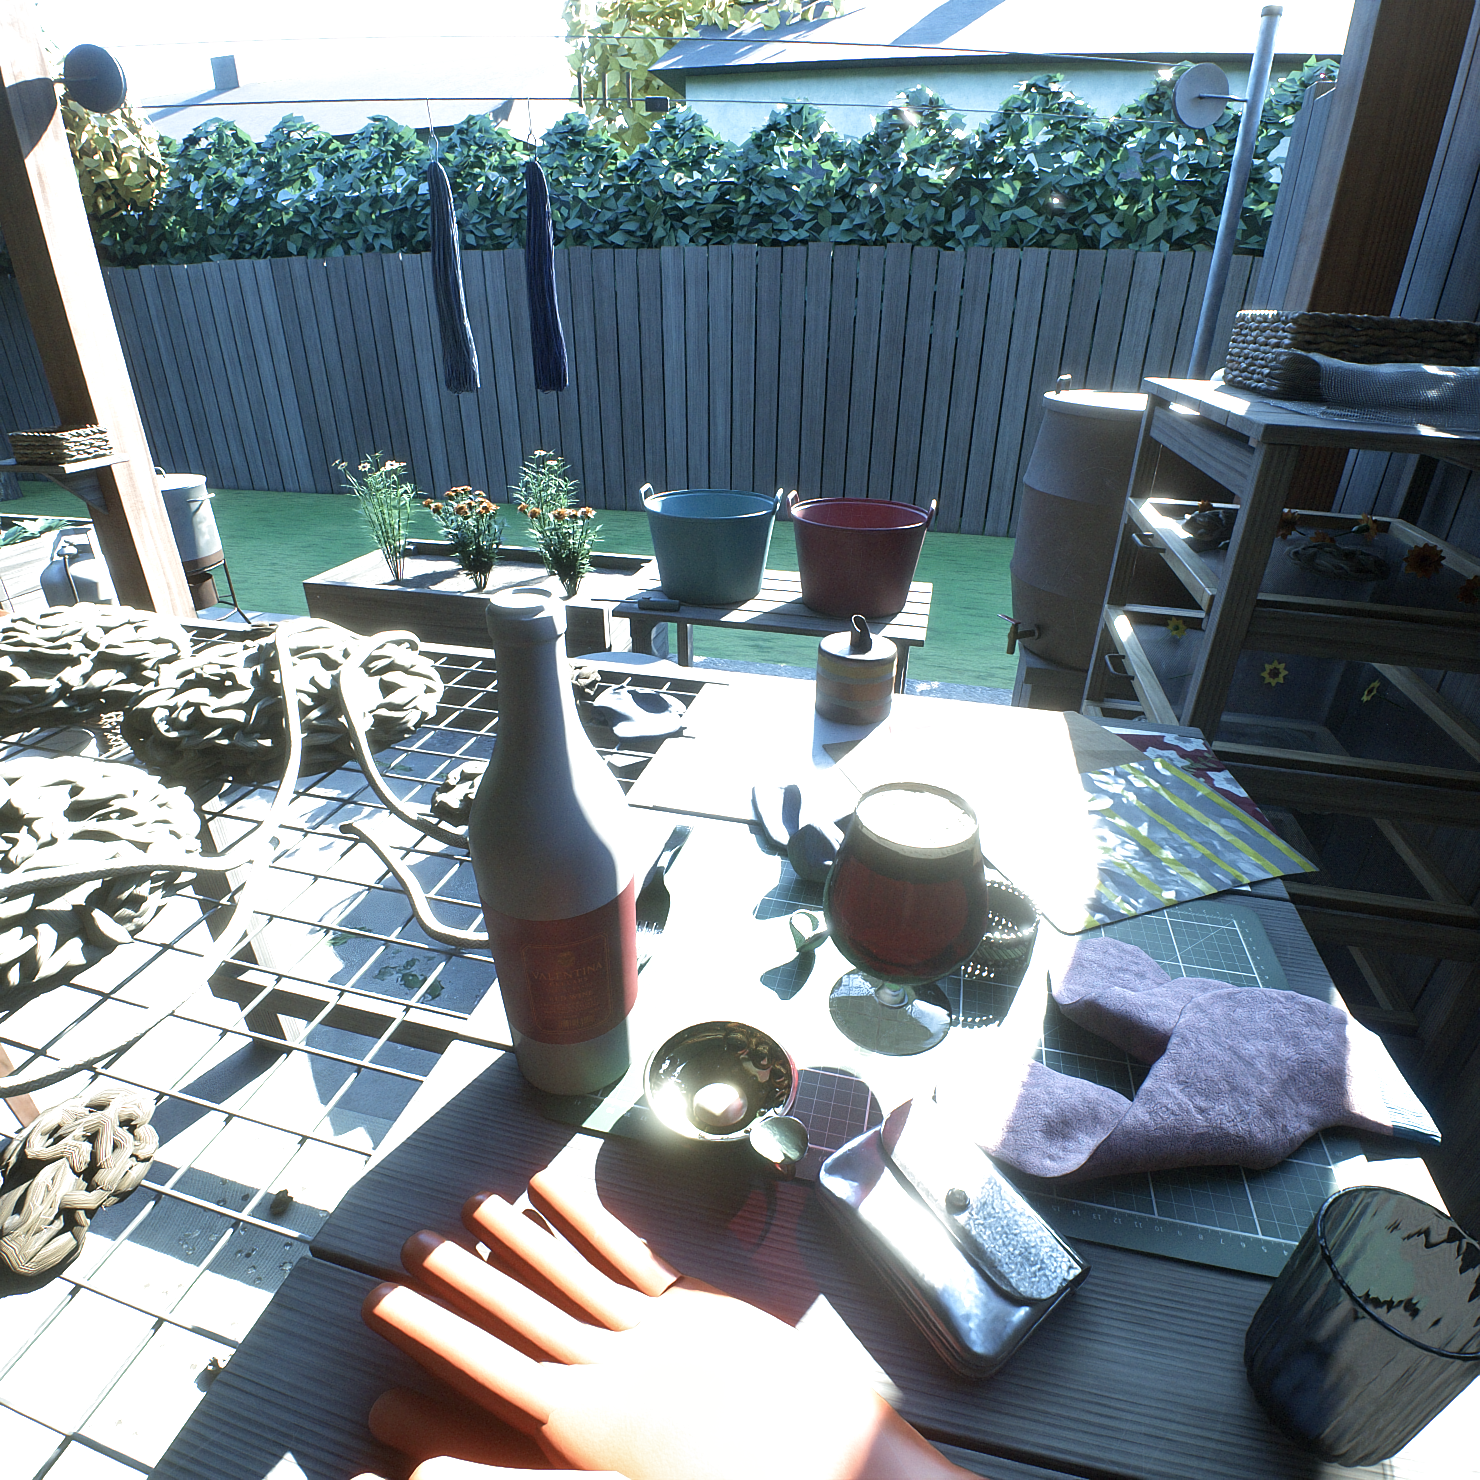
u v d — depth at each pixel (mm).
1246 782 1004
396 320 5477
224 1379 331
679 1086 466
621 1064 467
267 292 5601
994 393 4808
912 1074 479
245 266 5551
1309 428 803
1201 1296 367
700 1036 486
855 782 771
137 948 1766
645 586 2595
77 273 1992
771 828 688
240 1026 1580
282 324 5693
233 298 5681
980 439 4944
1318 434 803
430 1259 355
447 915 1888
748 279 4848
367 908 1904
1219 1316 358
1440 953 1042
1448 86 1194
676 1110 453
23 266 1946
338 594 2813
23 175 1835
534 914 392
